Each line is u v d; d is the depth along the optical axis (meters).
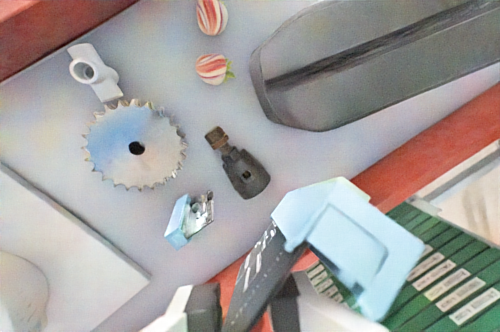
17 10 0.234
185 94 0.361
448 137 0.415
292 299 0.074
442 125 0.451
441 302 0.577
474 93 0.463
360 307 0.657
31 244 0.355
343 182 0.085
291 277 0.084
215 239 0.429
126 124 0.311
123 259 0.390
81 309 0.393
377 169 0.444
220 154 0.394
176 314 0.071
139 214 0.390
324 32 0.195
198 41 0.348
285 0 0.359
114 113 0.306
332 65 0.205
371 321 0.059
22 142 0.337
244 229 0.436
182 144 0.347
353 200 0.062
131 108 0.308
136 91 0.347
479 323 0.520
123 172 0.325
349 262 0.058
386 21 0.201
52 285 0.375
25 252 0.356
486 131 0.383
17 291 0.336
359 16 0.197
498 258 0.594
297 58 0.209
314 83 0.210
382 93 0.218
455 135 0.410
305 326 0.071
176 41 0.343
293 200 0.112
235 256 0.445
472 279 0.583
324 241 0.059
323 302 0.069
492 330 0.504
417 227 0.758
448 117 0.461
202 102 0.369
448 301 0.572
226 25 0.351
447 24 0.213
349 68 0.203
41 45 0.298
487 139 0.380
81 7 0.277
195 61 0.353
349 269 0.057
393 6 0.200
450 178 1.704
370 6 0.197
